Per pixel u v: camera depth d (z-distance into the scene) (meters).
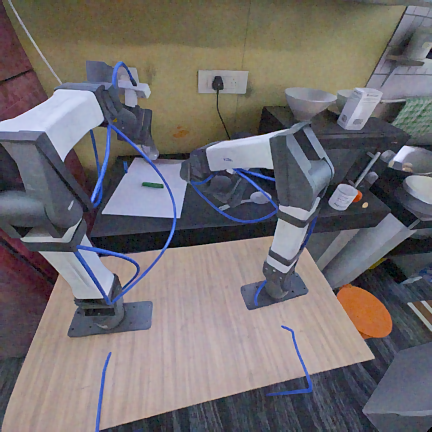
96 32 0.700
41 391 0.410
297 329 0.515
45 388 0.414
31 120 0.251
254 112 0.982
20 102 0.606
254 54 0.814
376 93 0.642
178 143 1.036
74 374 0.431
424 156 1.044
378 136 0.698
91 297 0.398
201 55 0.789
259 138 0.352
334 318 0.539
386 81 0.962
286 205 0.344
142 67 0.787
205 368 0.448
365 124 0.771
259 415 0.952
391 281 1.492
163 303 0.546
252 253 0.678
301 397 1.005
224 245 0.697
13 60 0.595
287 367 0.457
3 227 0.254
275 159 0.316
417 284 1.486
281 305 0.557
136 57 0.763
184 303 0.549
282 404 0.983
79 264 0.329
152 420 0.924
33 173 0.225
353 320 0.978
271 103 0.964
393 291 1.436
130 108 0.542
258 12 0.728
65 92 0.335
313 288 0.598
